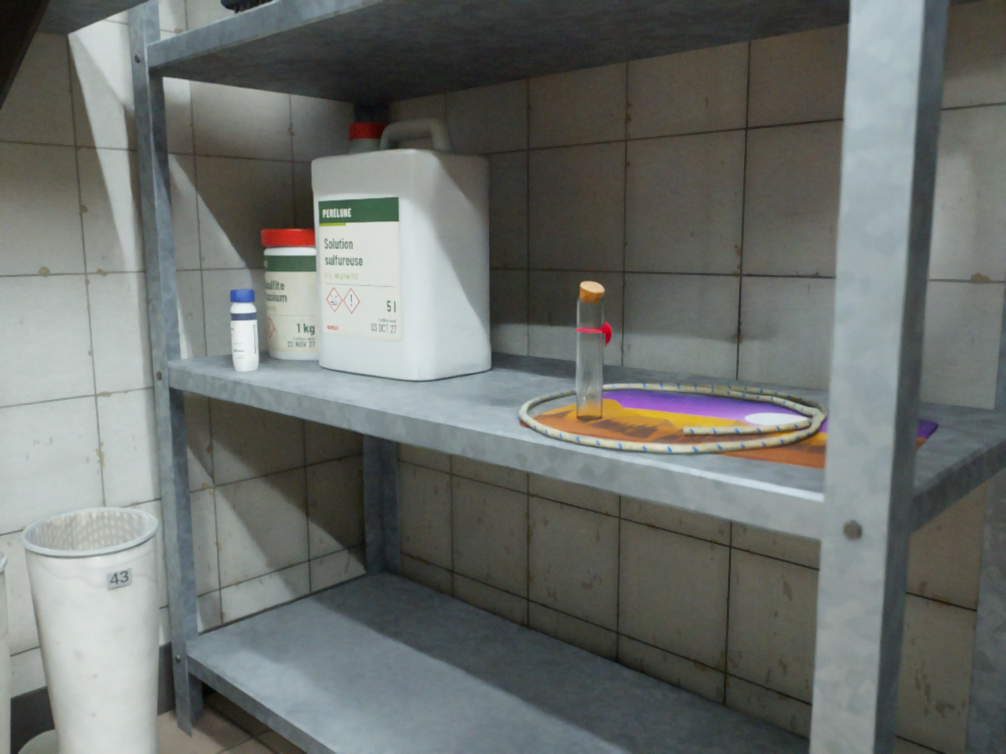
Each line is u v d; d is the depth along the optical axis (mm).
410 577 1391
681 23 812
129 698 816
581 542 1135
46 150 1028
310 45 896
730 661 1002
